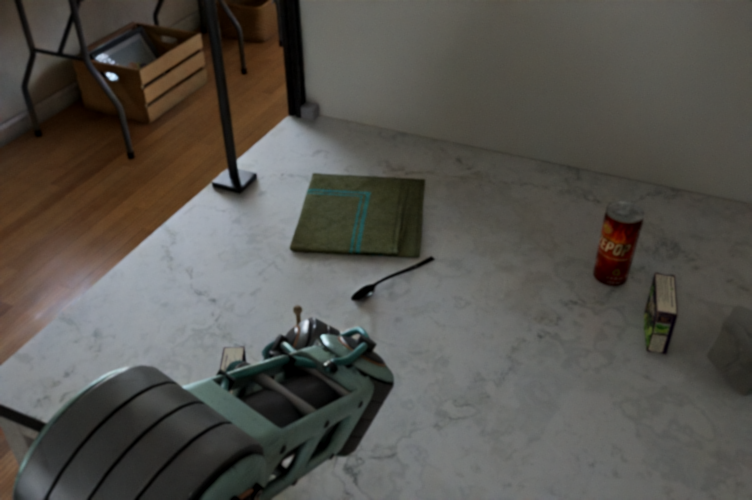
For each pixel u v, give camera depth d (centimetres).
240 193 135.0
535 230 125.8
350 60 148.6
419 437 91.9
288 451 48.0
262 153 146.6
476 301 111.7
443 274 116.7
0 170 299.4
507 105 140.2
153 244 123.3
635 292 113.1
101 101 333.1
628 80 128.3
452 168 141.7
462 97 143.1
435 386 98.4
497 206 131.5
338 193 133.6
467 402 96.2
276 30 410.6
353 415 55.1
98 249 257.8
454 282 115.2
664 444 90.8
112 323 108.4
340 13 143.7
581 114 135.2
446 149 147.4
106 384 35.6
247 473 35.5
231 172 135.8
